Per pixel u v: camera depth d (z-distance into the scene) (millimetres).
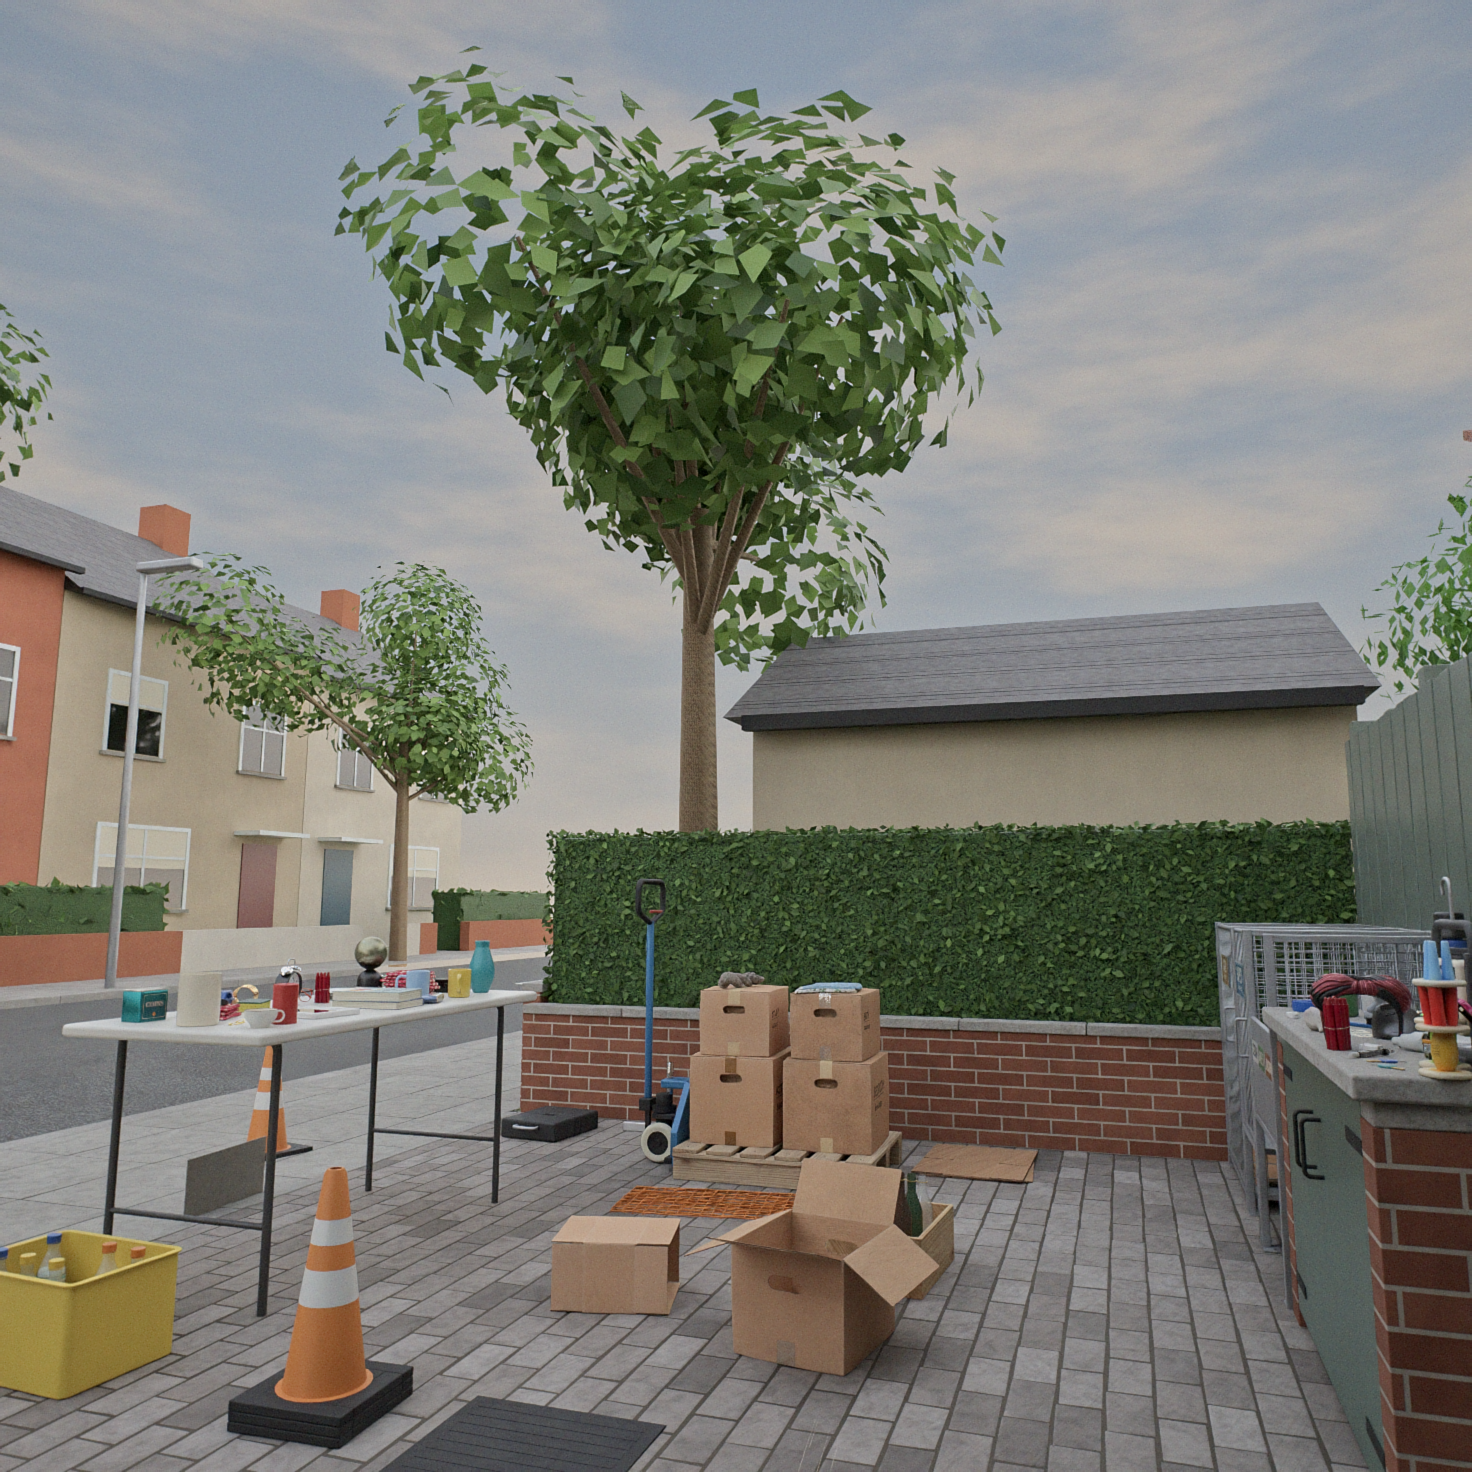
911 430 6333
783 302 6440
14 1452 2281
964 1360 2754
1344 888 4993
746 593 10604
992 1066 5203
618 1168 4691
